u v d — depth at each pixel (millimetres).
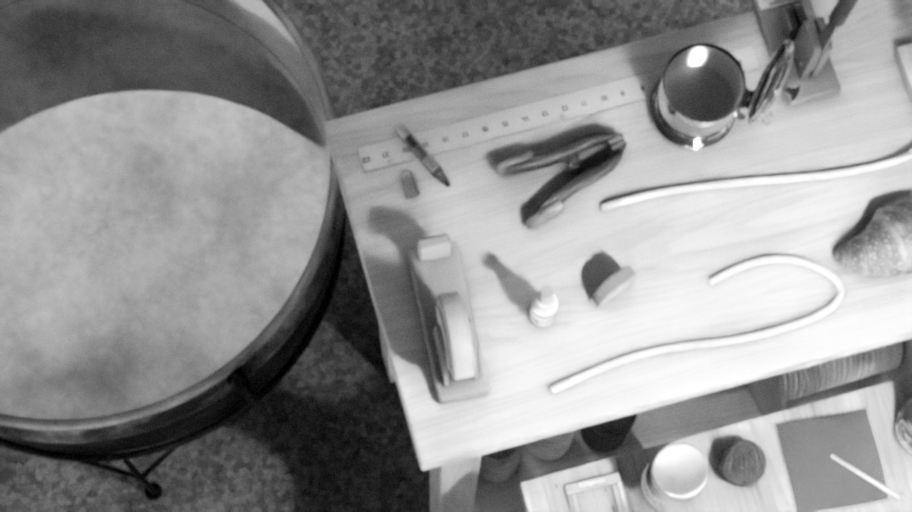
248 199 2628
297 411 2799
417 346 1932
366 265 1949
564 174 1972
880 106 1990
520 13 2934
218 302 2597
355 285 2841
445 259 1930
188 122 2652
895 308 1944
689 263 1953
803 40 1932
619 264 1952
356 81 2909
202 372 2575
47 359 2578
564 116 1982
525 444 2587
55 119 2651
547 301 1863
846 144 1981
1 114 2651
